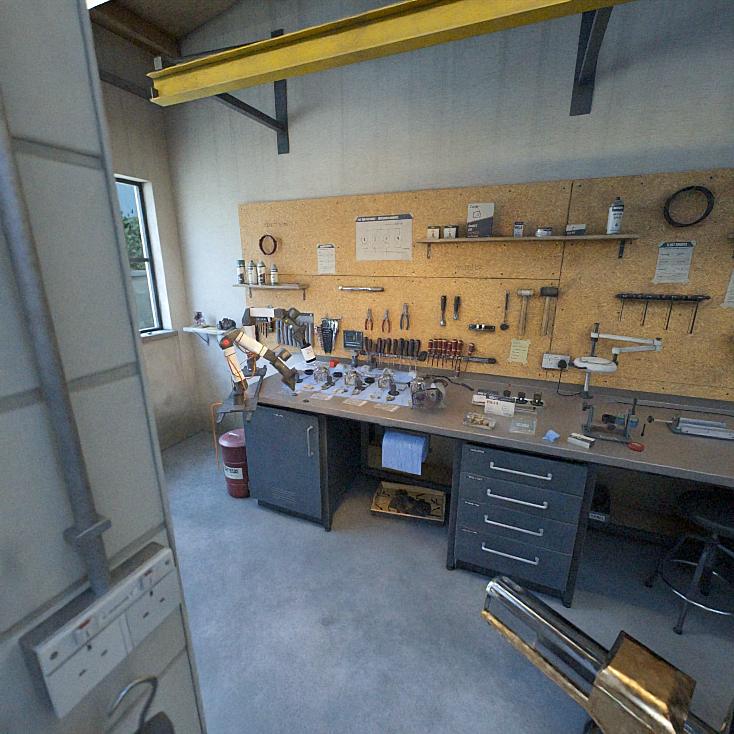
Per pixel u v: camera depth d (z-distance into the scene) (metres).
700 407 2.112
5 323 0.330
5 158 0.299
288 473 2.396
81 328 0.388
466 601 1.918
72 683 0.377
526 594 1.483
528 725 1.402
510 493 1.831
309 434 2.247
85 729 0.435
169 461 3.261
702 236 1.918
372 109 2.441
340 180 2.645
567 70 1.996
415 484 2.671
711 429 1.785
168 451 3.433
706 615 1.839
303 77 2.569
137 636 0.441
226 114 2.875
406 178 2.463
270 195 2.897
